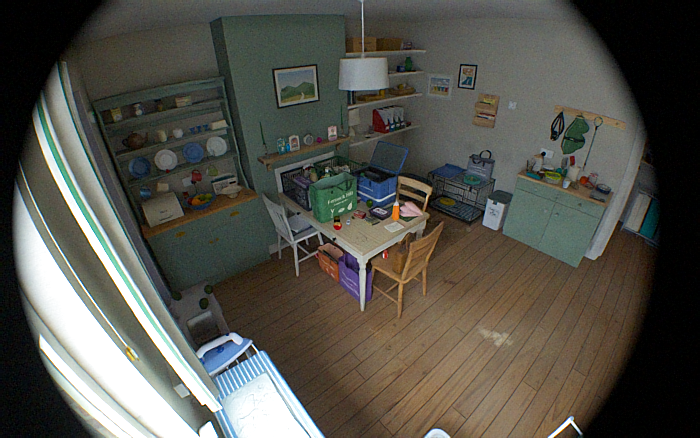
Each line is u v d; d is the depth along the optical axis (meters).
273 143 2.863
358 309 2.639
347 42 3.078
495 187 3.701
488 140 3.537
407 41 3.831
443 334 2.355
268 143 2.829
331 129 3.105
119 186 2.168
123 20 1.442
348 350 2.287
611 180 2.561
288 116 2.843
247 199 2.806
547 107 2.832
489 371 2.036
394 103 4.174
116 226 0.556
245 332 2.479
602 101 2.366
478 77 3.315
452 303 2.631
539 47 2.644
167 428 0.841
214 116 2.718
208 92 2.590
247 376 1.265
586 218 2.594
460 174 3.798
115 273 0.557
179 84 2.212
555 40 2.486
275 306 2.720
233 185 2.876
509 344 2.211
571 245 2.806
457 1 1.925
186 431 0.903
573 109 2.616
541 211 2.959
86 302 0.568
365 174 2.890
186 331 2.031
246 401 1.163
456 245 3.366
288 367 2.182
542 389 1.857
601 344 2.071
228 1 1.542
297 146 2.920
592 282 2.678
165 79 2.316
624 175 2.423
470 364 2.102
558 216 2.824
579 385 1.821
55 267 0.487
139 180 2.403
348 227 2.469
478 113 3.492
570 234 2.779
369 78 1.879
